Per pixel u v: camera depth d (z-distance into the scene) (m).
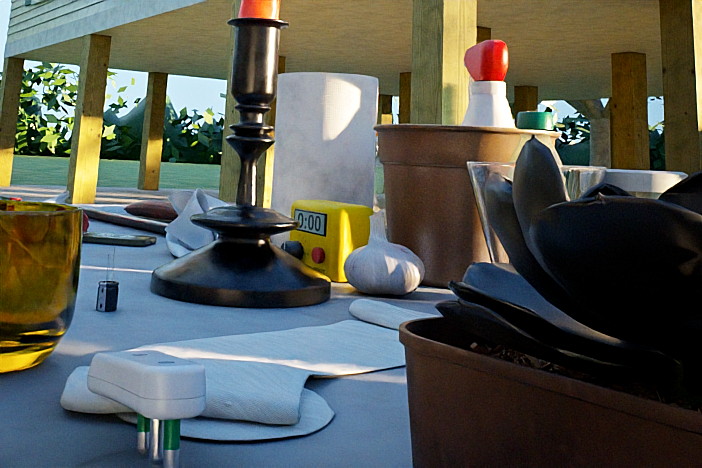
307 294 0.554
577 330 0.178
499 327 0.143
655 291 0.133
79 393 0.301
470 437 0.144
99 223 1.095
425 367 0.154
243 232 0.578
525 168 0.155
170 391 0.243
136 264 0.718
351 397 0.343
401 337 0.162
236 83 0.622
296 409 0.293
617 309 0.141
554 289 0.171
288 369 0.350
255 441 0.284
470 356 0.145
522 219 0.157
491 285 0.194
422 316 0.472
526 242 0.161
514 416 0.137
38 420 0.295
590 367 0.147
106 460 0.259
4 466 0.250
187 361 0.260
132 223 1.051
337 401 0.336
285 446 0.280
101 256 0.760
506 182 0.181
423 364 0.155
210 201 0.810
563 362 0.144
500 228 0.180
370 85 0.885
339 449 0.280
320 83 0.868
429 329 0.174
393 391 0.354
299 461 0.267
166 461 0.241
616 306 0.140
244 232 0.577
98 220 1.140
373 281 0.598
